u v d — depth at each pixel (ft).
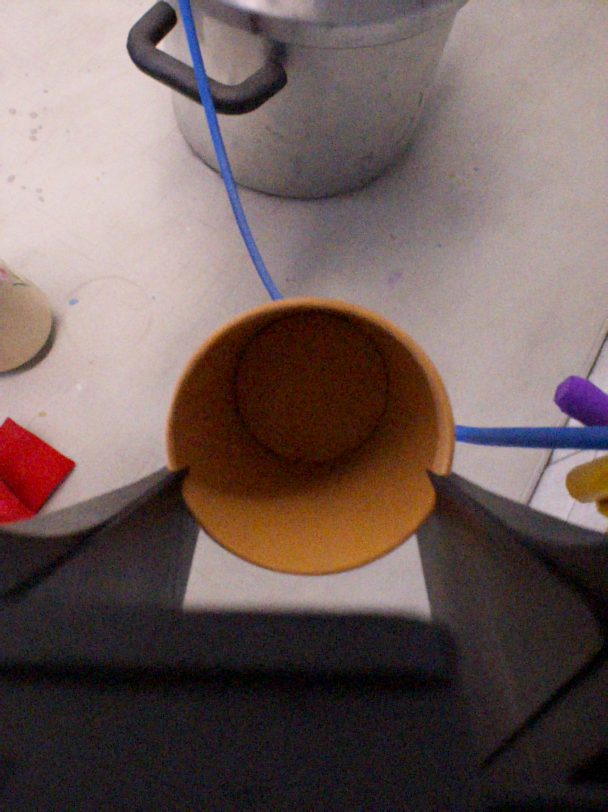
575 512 1.081
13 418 1.295
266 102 1.224
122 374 1.349
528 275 1.532
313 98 1.201
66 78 1.594
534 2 1.855
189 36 0.981
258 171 1.434
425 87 1.360
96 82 1.598
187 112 1.413
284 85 1.126
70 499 1.252
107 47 1.640
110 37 1.652
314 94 1.191
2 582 0.194
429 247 1.531
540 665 0.243
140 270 1.434
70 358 1.349
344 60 1.119
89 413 1.314
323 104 1.218
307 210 1.531
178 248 1.462
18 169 1.491
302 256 1.488
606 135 1.708
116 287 1.414
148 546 0.343
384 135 1.384
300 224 1.516
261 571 1.243
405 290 1.485
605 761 0.202
